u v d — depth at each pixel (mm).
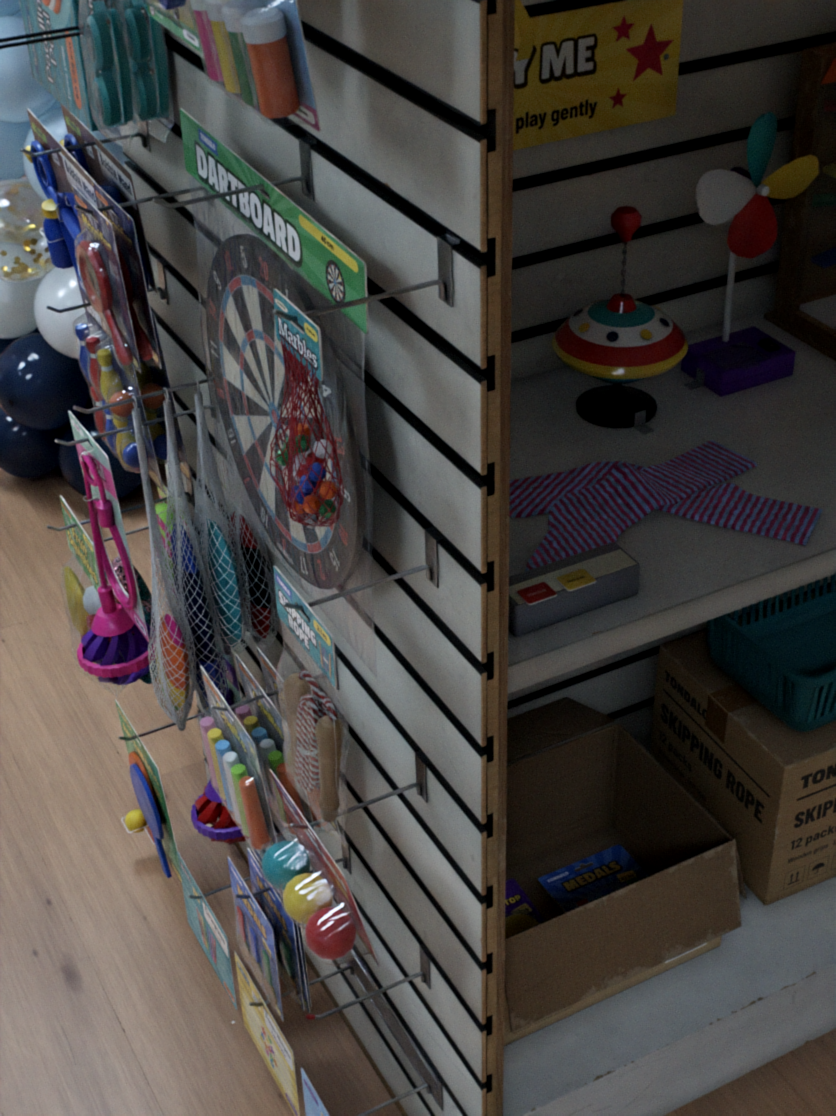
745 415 1926
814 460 1835
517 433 1904
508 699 2316
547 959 1945
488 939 1641
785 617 2308
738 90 1960
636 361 1830
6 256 3210
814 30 1970
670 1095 2087
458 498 1371
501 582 1409
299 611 1425
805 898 2220
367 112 1312
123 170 1774
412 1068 1998
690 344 2012
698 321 2122
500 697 1484
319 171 1438
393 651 1630
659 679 2310
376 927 1961
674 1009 2066
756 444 1869
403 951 1890
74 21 1635
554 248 1945
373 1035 2118
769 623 2296
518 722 2295
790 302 2084
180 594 1907
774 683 2111
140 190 1959
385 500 1525
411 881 1787
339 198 1415
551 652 1548
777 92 1991
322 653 1400
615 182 1940
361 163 1352
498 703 1487
